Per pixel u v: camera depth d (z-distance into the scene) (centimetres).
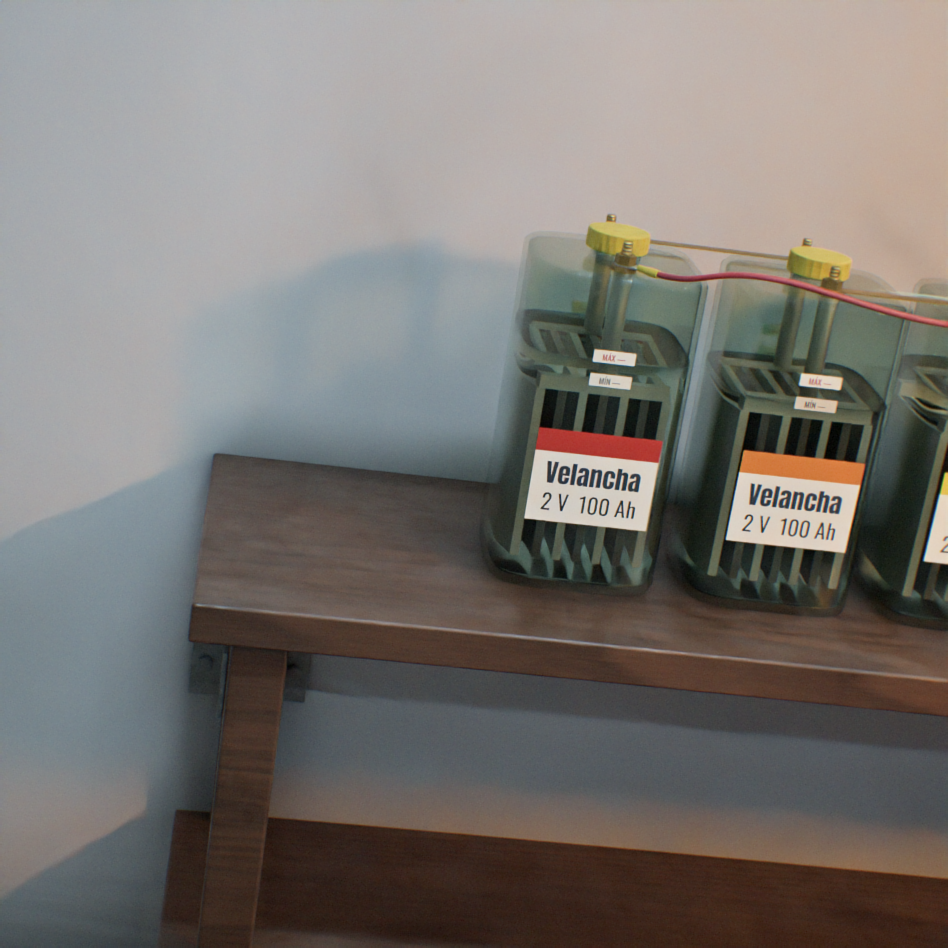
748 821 178.7
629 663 137.5
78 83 151.2
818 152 157.4
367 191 155.7
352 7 150.7
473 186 156.2
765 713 174.9
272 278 157.6
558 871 169.6
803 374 140.0
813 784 177.8
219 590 136.1
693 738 175.3
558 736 174.2
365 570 143.1
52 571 165.1
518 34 152.3
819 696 139.6
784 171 157.7
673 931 163.5
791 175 157.9
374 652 135.8
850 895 173.2
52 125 152.1
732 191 158.0
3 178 153.3
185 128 152.9
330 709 171.6
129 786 172.7
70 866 175.0
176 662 168.9
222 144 153.6
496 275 158.9
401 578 142.7
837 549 145.0
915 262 161.2
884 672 139.5
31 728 170.0
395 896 162.3
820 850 180.3
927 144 157.8
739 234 159.3
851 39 154.4
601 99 154.6
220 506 150.8
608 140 155.7
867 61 155.1
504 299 159.7
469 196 156.5
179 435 161.7
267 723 138.2
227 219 155.7
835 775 177.7
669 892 169.1
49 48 150.1
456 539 151.4
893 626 147.7
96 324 157.9
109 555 164.9
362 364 160.7
